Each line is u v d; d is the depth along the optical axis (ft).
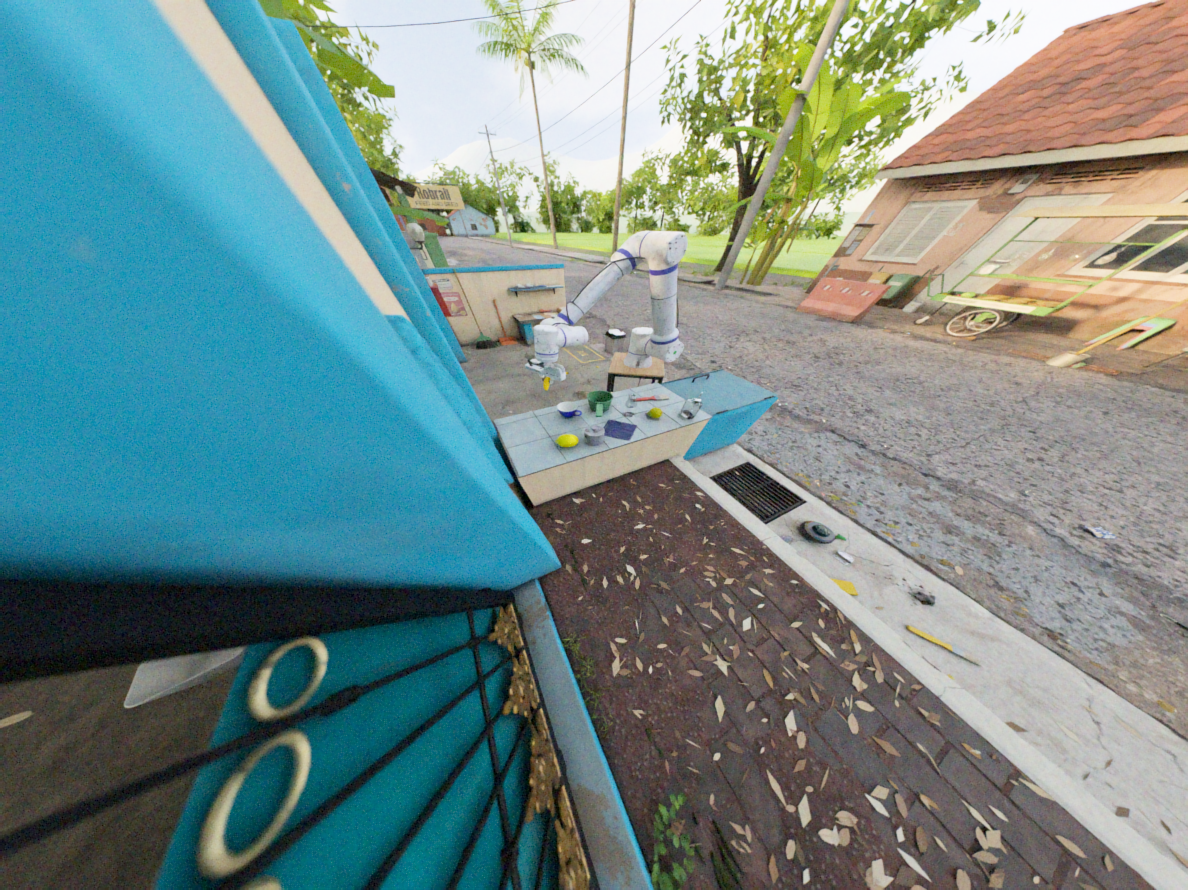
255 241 0.258
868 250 18.932
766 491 4.953
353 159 5.740
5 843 0.322
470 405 2.386
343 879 0.627
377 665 0.996
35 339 0.243
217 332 0.289
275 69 1.084
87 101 0.174
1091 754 2.483
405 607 1.134
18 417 0.280
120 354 0.273
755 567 3.321
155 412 0.325
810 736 2.219
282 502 0.529
